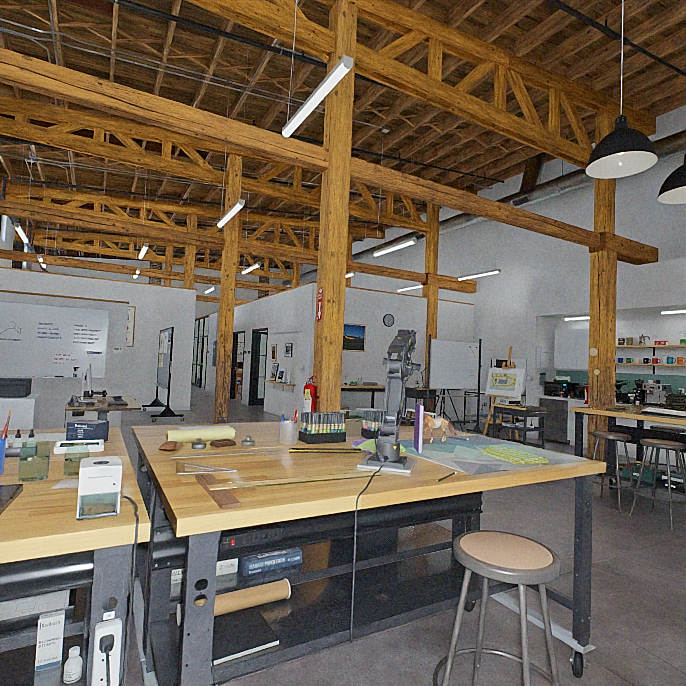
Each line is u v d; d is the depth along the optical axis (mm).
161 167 7821
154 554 1676
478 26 5866
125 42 5701
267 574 2083
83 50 6111
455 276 12237
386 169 5029
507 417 10115
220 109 7736
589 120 8419
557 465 1876
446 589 2016
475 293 11550
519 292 10346
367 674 1938
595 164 3817
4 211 6724
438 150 9379
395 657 2058
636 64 6528
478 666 1728
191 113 3970
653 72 6894
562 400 8315
